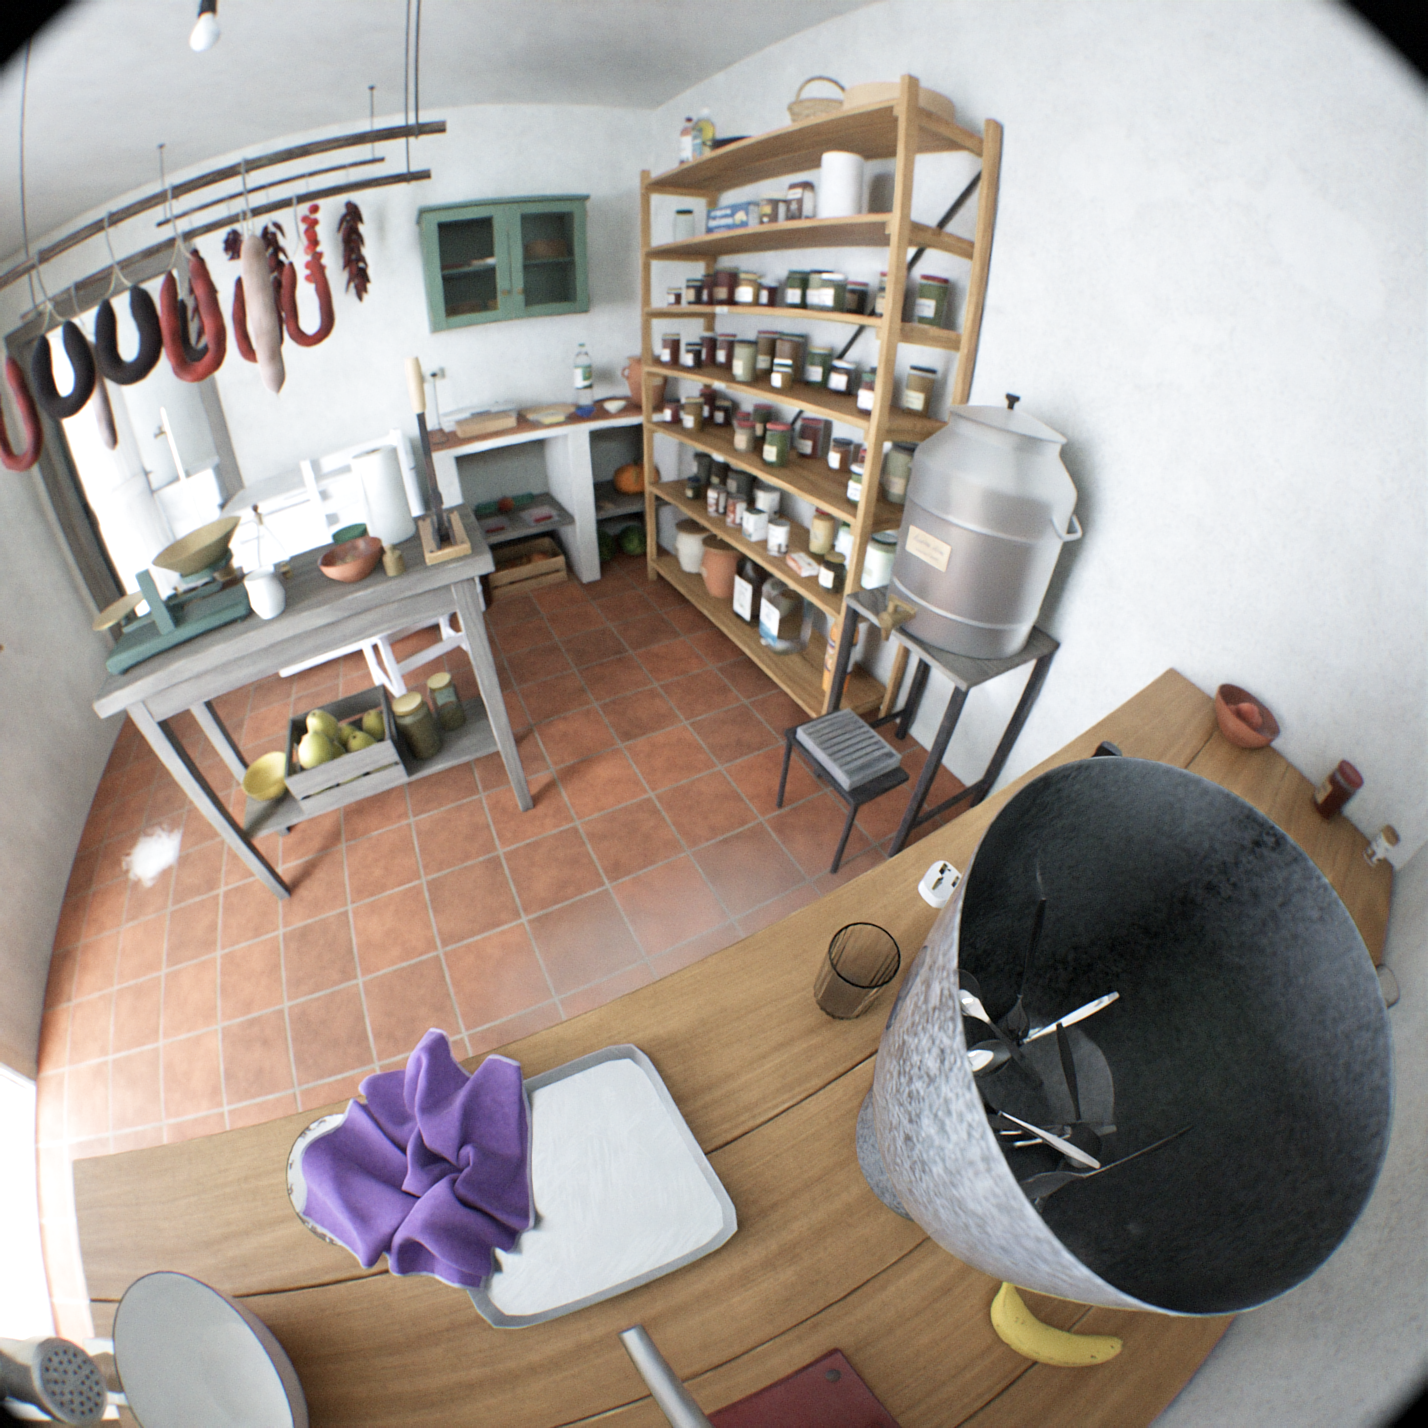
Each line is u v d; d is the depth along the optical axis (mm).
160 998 1040
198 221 1048
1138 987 325
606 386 2634
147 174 697
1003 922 364
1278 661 766
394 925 1351
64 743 1407
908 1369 244
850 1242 340
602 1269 320
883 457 1613
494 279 1978
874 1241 339
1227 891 258
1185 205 510
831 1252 335
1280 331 500
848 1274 318
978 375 1187
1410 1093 204
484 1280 294
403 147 1329
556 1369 248
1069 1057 287
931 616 1169
